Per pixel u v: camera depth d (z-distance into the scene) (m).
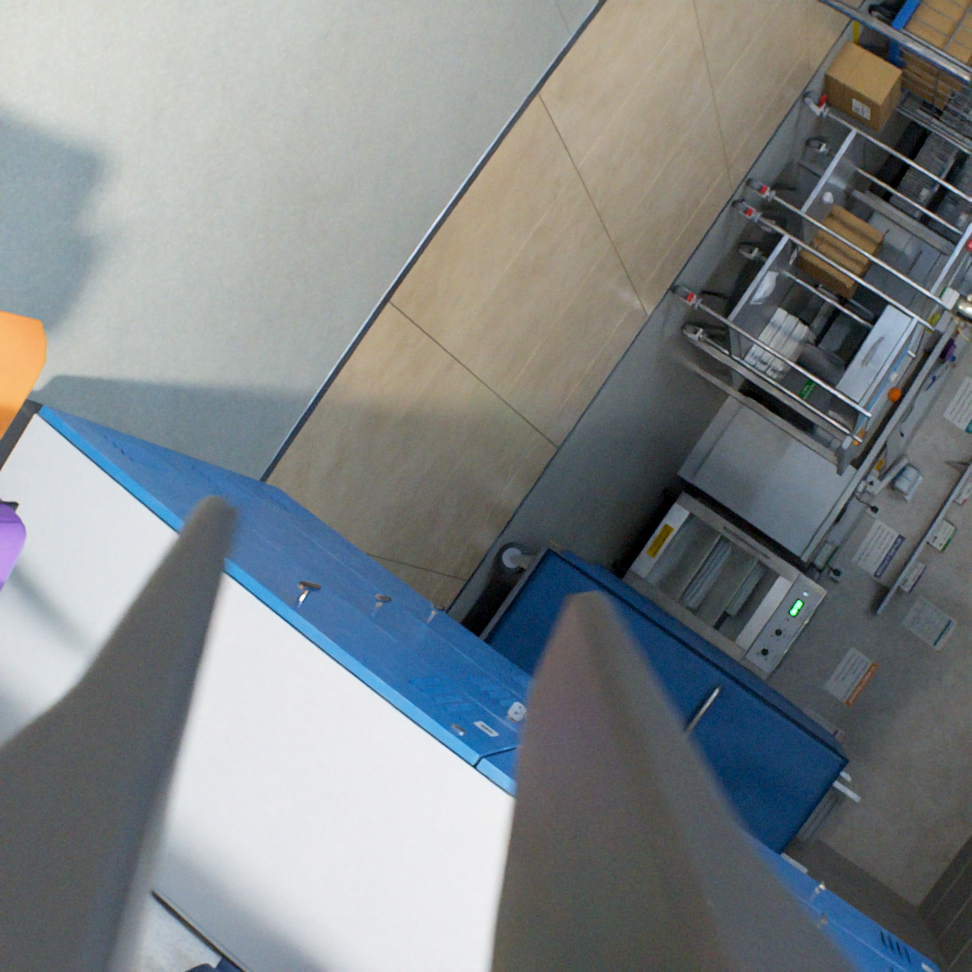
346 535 3.426
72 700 0.065
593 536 6.145
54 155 1.630
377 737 1.582
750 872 0.071
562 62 2.781
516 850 0.094
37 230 1.695
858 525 7.251
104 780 0.060
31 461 1.775
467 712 1.746
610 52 2.961
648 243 4.132
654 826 0.073
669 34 3.196
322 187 2.281
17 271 1.711
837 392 4.512
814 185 5.773
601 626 0.093
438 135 2.523
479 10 2.338
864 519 7.246
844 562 7.245
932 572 7.096
